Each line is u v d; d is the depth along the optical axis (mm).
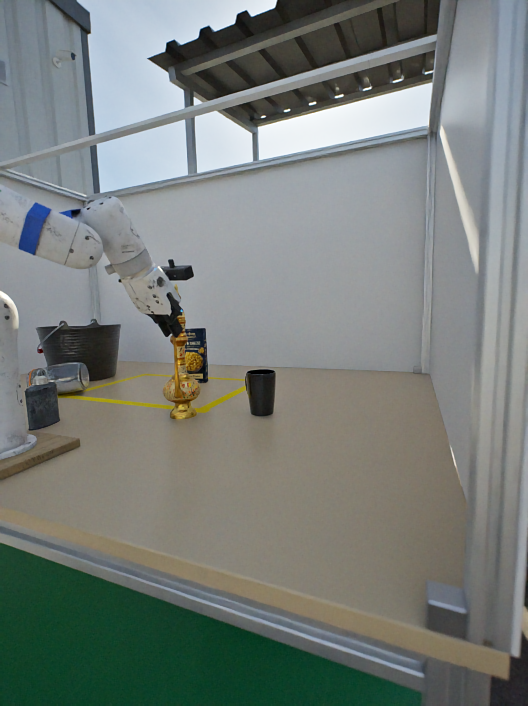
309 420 873
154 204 1840
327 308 1561
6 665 835
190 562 393
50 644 885
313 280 1569
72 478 601
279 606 355
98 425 883
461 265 592
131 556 427
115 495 541
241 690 765
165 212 1820
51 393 900
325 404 1012
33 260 1731
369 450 681
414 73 2135
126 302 1992
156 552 411
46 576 1116
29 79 2769
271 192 1593
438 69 952
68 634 911
